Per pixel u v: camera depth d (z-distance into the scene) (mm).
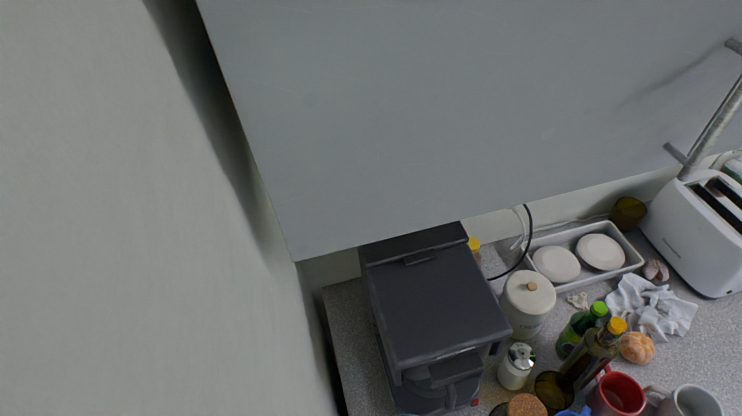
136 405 141
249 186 502
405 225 473
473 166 430
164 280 189
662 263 1061
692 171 464
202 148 317
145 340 158
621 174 512
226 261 307
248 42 279
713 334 969
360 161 384
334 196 409
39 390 100
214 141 366
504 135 408
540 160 451
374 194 422
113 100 181
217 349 239
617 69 383
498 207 495
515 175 459
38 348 103
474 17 308
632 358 914
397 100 345
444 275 739
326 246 464
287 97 316
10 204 106
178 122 271
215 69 462
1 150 107
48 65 138
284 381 421
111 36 196
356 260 1078
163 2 307
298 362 555
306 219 422
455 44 321
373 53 308
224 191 358
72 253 126
